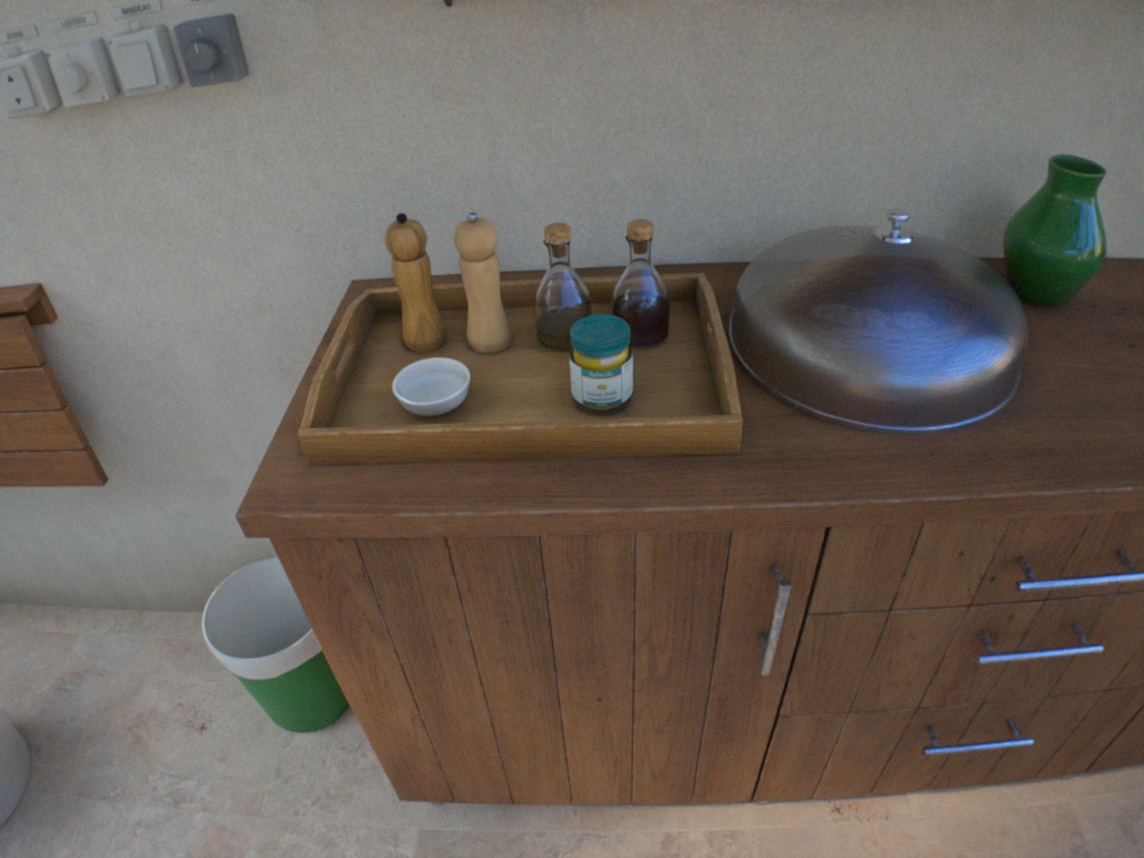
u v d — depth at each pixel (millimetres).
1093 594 811
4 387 1178
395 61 929
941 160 975
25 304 1113
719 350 804
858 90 924
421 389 858
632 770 1109
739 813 1272
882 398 747
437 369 866
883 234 803
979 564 779
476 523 732
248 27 902
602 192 1034
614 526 727
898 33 874
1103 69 873
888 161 982
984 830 1188
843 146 973
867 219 1038
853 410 768
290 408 881
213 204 1062
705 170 1007
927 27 866
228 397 1294
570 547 779
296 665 1296
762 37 891
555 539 772
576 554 786
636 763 1088
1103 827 1151
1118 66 868
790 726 1007
